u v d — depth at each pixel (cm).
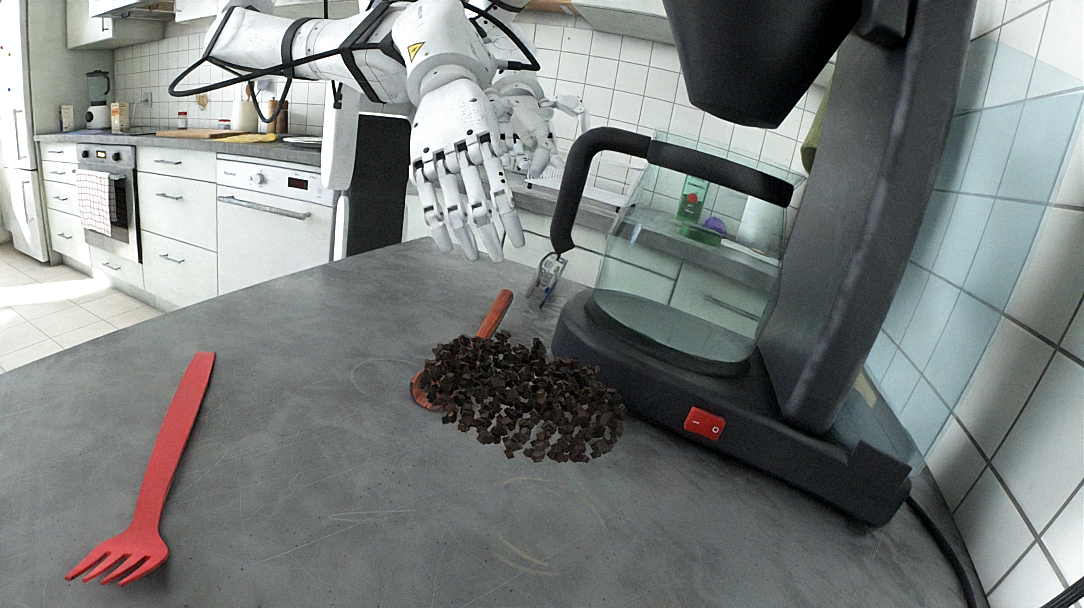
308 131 215.1
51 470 22.3
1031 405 13.9
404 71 45.5
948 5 7.7
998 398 17.7
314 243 166.7
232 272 200.4
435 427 27.0
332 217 157.5
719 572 18.5
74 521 19.9
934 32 8.8
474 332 38.0
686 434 26.3
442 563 19.3
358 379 30.8
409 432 26.5
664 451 26.2
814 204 23.5
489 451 25.5
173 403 26.6
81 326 243.5
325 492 22.4
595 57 127.7
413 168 39.5
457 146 37.3
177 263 225.1
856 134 16.9
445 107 38.1
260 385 29.6
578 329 30.5
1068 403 10.6
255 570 18.6
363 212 93.2
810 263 22.9
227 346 33.5
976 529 17.1
